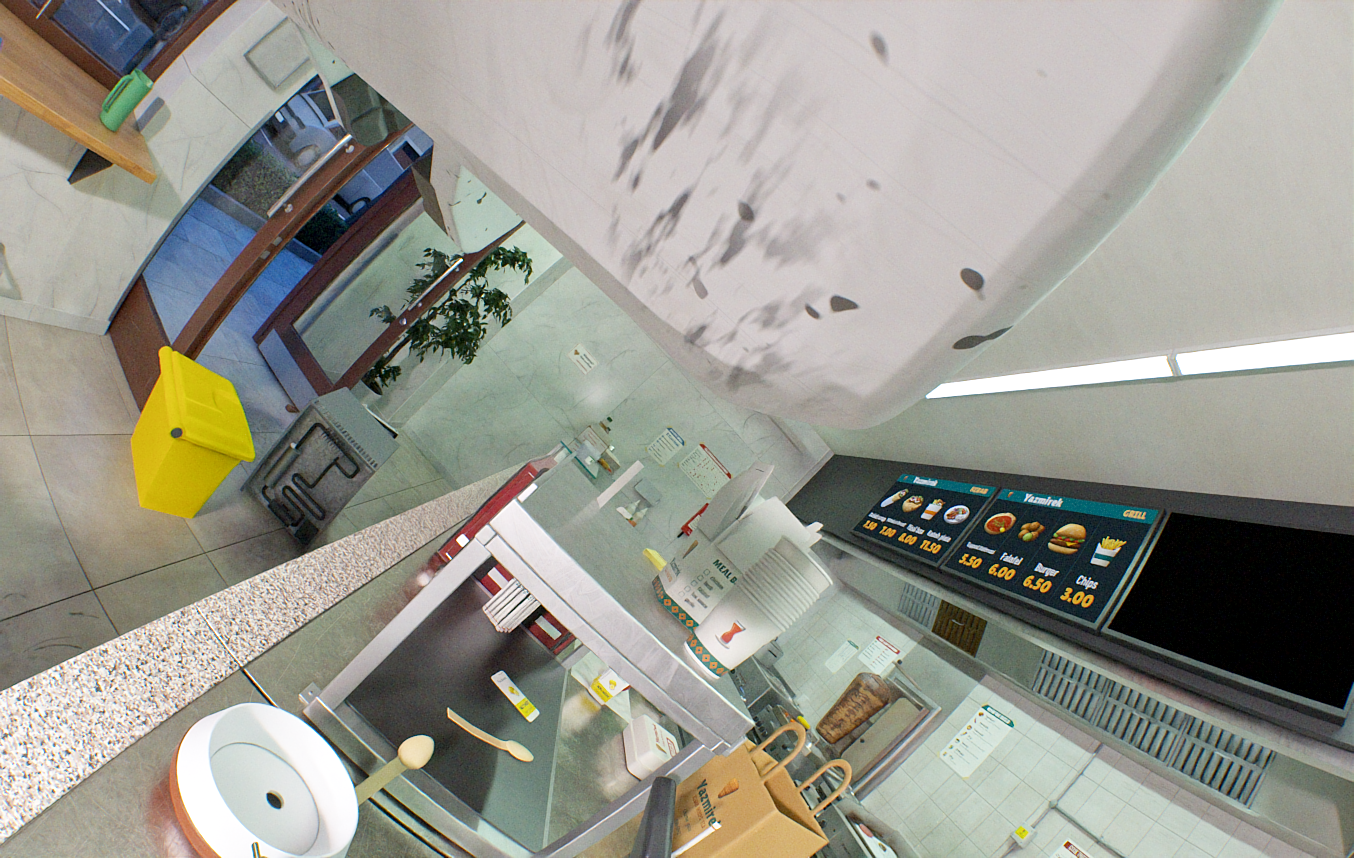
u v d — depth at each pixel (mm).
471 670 717
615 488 904
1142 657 1051
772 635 514
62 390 826
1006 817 1674
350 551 744
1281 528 782
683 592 625
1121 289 1140
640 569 711
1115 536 1451
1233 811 692
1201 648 842
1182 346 1036
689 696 463
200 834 157
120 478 983
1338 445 572
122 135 685
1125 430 1468
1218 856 618
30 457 597
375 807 381
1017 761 1907
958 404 2408
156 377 1237
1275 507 871
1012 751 1984
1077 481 1911
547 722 771
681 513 4496
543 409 4331
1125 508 1493
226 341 2197
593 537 612
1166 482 1389
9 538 425
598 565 512
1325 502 664
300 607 532
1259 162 504
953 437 2678
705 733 465
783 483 4635
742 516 630
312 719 401
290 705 395
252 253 1313
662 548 4468
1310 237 462
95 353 1068
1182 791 1016
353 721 423
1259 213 578
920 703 2702
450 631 759
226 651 363
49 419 726
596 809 713
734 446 4572
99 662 197
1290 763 535
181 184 1126
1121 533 1433
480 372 4252
